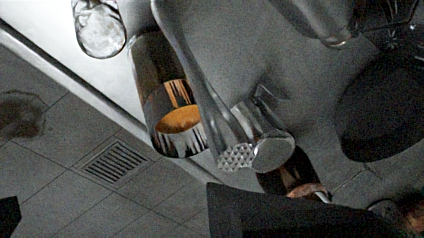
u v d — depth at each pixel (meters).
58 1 0.366
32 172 1.690
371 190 0.950
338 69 0.570
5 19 0.361
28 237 1.986
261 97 0.554
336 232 0.069
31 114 1.484
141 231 2.309
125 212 2.124
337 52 0.544
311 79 0.564
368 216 0.071
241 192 0.108
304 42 0.510
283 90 0.560
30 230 1.953
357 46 0.550
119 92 0.463
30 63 0.391
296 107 0.597
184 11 0.418
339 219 0.070
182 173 2.060
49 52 0.398
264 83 0.537
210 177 0.634
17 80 1.369
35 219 1.909
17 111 1.454
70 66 0.417
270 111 0.532
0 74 1.332
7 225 0.140
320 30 0.410
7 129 1.494
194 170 0.604
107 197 1.983
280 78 0.541
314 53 0.530
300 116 0.616
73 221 2.022
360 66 0.582
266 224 0.070
